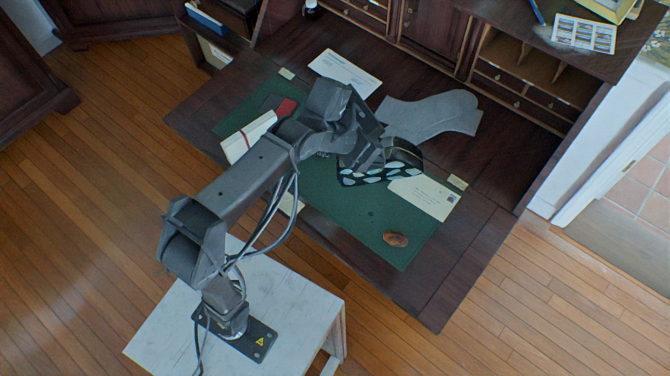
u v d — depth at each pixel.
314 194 1.204
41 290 1.905
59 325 1.832
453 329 1.756
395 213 1.167
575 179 1.693
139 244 1.984
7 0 2.268
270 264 1.083
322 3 1.537
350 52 1.437
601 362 1.676
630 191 1.997
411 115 1.302
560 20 1.044
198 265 0.648
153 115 2.317
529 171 1.208
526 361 1.690
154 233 2.006
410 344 1.737
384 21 1.403
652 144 1.602
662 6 1.053
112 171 2.168
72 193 2.121
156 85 2.411
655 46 1.169
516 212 1.148
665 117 1.275
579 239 1.898
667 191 1.989
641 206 1.963
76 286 1.906
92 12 2.314
